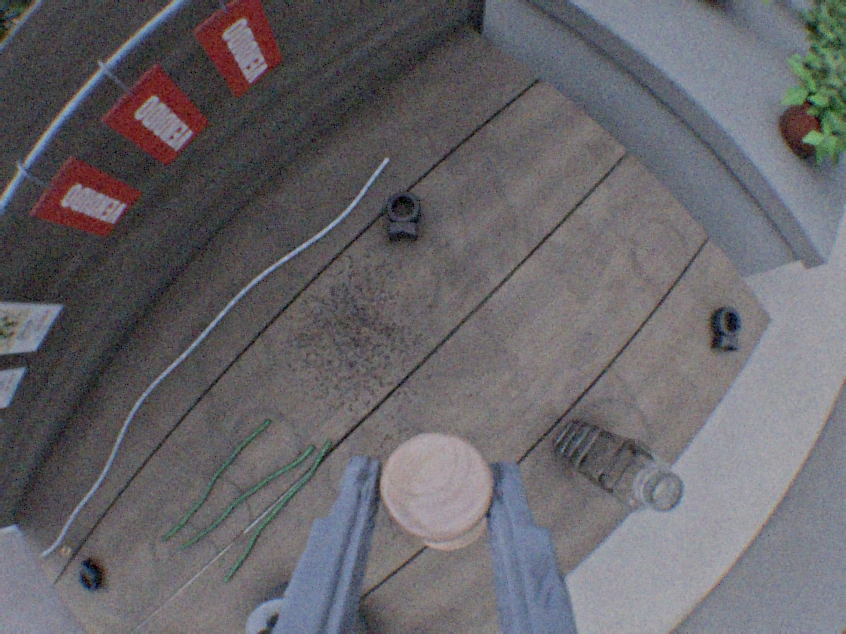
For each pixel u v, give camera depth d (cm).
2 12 27.9
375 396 43.2
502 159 45.5
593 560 113.0
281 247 45.5
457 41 47.8
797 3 41.8
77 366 39.4
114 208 25.0
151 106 20.6
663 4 41.3
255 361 44.2
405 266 44.6
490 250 44.3
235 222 46.2
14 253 22.5
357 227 45.3
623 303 43.0
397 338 43.8
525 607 7.2
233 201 43.8
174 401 44.2
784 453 111.9
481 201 45.0
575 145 45.3
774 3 41.6
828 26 24.9
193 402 44.1
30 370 31.9
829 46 27.0
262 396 43.8
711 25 40.7
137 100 19.1
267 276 45.2
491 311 43.6
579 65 52.8
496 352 43.1
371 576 40.9
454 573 40.6
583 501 40.8
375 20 36.0
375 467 12.6
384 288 44.4
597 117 59.4
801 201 37.2
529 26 53.3
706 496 112.8
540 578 7.9
